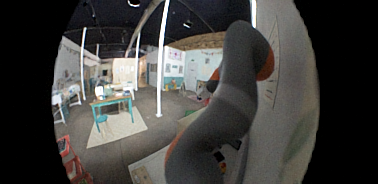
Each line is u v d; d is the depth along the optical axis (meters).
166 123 2.420
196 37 5.896
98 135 1.163
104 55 8.766
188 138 0.196
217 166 0.163
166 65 5.863
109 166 0.761
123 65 4.409
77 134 0.713
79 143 0.612
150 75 7.893
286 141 0.082
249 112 0.133
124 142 1.385
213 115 0.169
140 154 1.273
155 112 2.943
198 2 2.315
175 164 0.169
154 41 7.598
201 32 5.199
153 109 3.139
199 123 0.192
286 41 0.095
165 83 6.184
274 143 0.141
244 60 0.147
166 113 2.995
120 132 1.595
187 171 0.146
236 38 0.160
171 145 0.233
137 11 2.548
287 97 0.115
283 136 0.102
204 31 4.956
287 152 0.052
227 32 0.192
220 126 0.154
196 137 0.185
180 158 0.176
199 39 5.734
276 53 0.198
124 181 0.699
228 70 0.177
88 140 0.860
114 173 0.716
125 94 1.813
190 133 0.199
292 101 0.086
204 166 0.153
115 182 0.604
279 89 0.179
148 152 1.373
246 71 0.143
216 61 5.086
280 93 0.168
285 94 0.129
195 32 5.355
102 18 1.730
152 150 1.445
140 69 18.584
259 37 0.136
